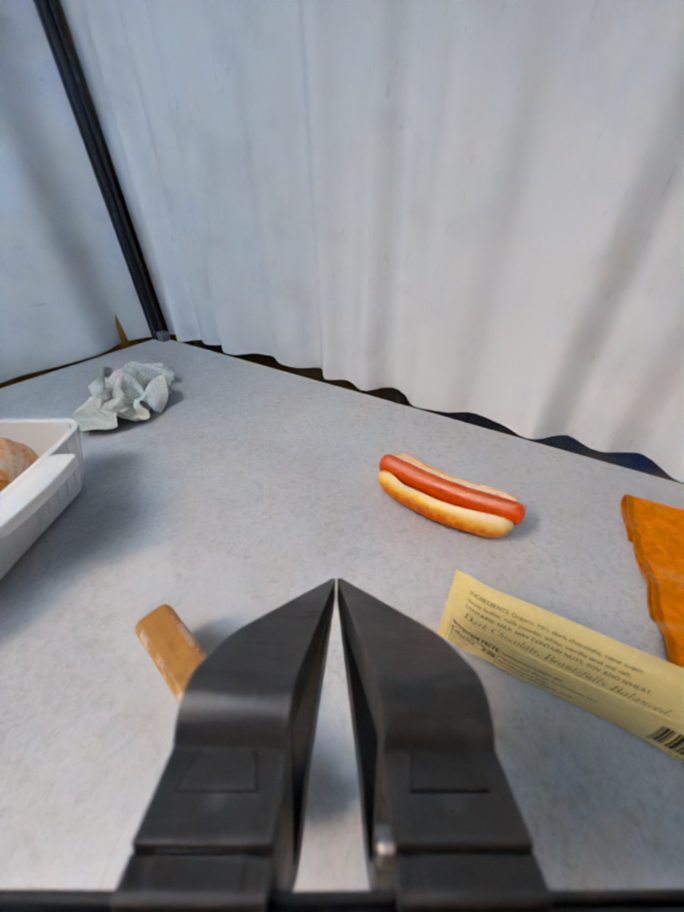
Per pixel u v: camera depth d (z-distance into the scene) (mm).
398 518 315
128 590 264
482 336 400
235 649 73
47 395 538
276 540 299
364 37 320
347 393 514
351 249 434
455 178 324
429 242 368
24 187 520
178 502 340
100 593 263
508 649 191
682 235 278
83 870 153
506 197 322
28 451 312
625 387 344
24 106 507
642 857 152
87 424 448
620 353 340
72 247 602
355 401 494
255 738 58
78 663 223
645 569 258
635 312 321
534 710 196
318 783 174
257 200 475
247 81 398
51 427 337
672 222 281
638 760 178
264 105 400
